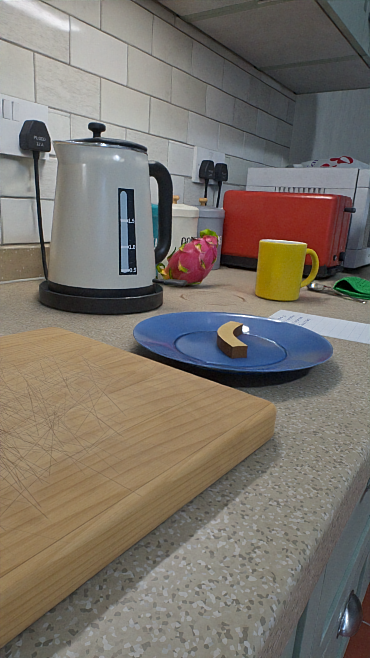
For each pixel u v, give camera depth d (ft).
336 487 0.797
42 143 2.402
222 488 0.772
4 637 0.473
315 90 4.949
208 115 3.808
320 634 1.873
